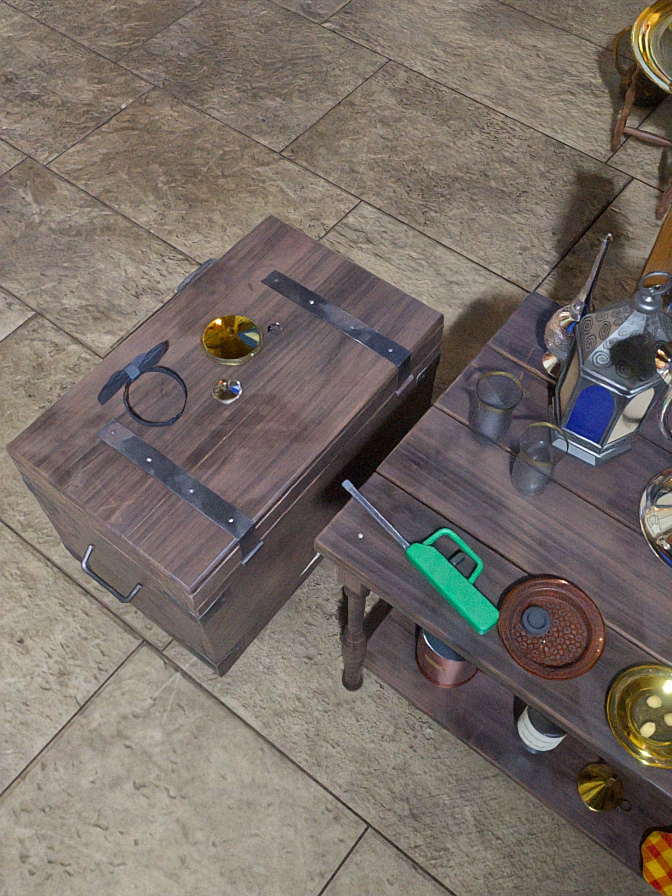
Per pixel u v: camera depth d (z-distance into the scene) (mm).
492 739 1385
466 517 1069
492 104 2401
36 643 1625
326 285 1491
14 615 1653
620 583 1026
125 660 1615
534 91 2428
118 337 1987
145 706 1567
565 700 956
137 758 1522
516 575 1030
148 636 1633
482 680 1432
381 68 2481
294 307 1466
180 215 2182
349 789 1498
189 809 1480
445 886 1427
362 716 1560
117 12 2602
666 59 1959
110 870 1433
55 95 2410
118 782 1502
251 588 1416
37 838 1456
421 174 2259
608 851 1309
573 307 1083
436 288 2066
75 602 1666
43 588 1680
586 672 972
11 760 1519
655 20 2029
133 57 2495
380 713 1563
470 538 1054
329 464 1397
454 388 1165
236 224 2167
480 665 985
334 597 1674
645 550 1047
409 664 1445
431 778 1508
